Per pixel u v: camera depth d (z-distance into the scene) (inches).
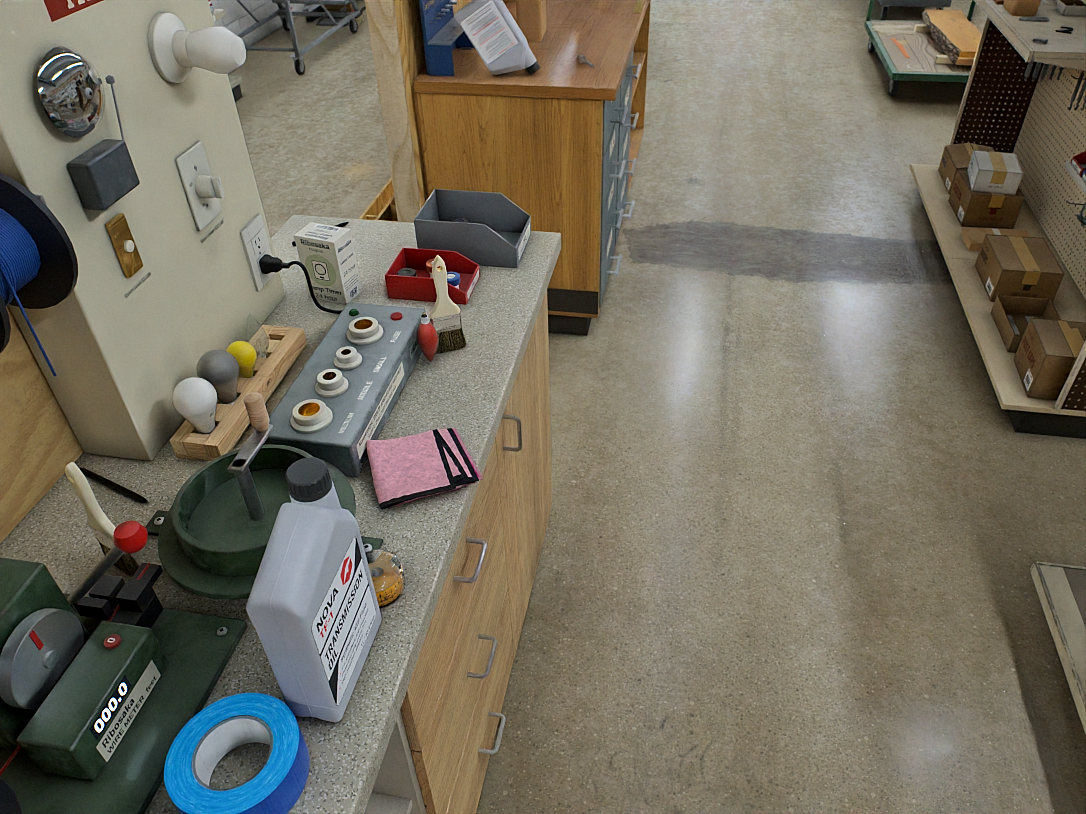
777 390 107.10
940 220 132.82
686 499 92.25
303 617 29.42
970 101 141.71
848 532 88.01
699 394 106.78
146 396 45.67
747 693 73.56
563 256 109.47
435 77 98.45
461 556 49.44
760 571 84.17
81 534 42.55
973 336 115.66
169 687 35.03
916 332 116.69
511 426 60.79
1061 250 122.65
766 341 115.71
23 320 41.41
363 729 33.87
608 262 119.80
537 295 59.81
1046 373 95.04
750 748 69.59
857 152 166.33
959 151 141.81
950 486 93.01
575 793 66.93
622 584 83.23
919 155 164.56
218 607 38.79
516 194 105.00
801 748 69.50
